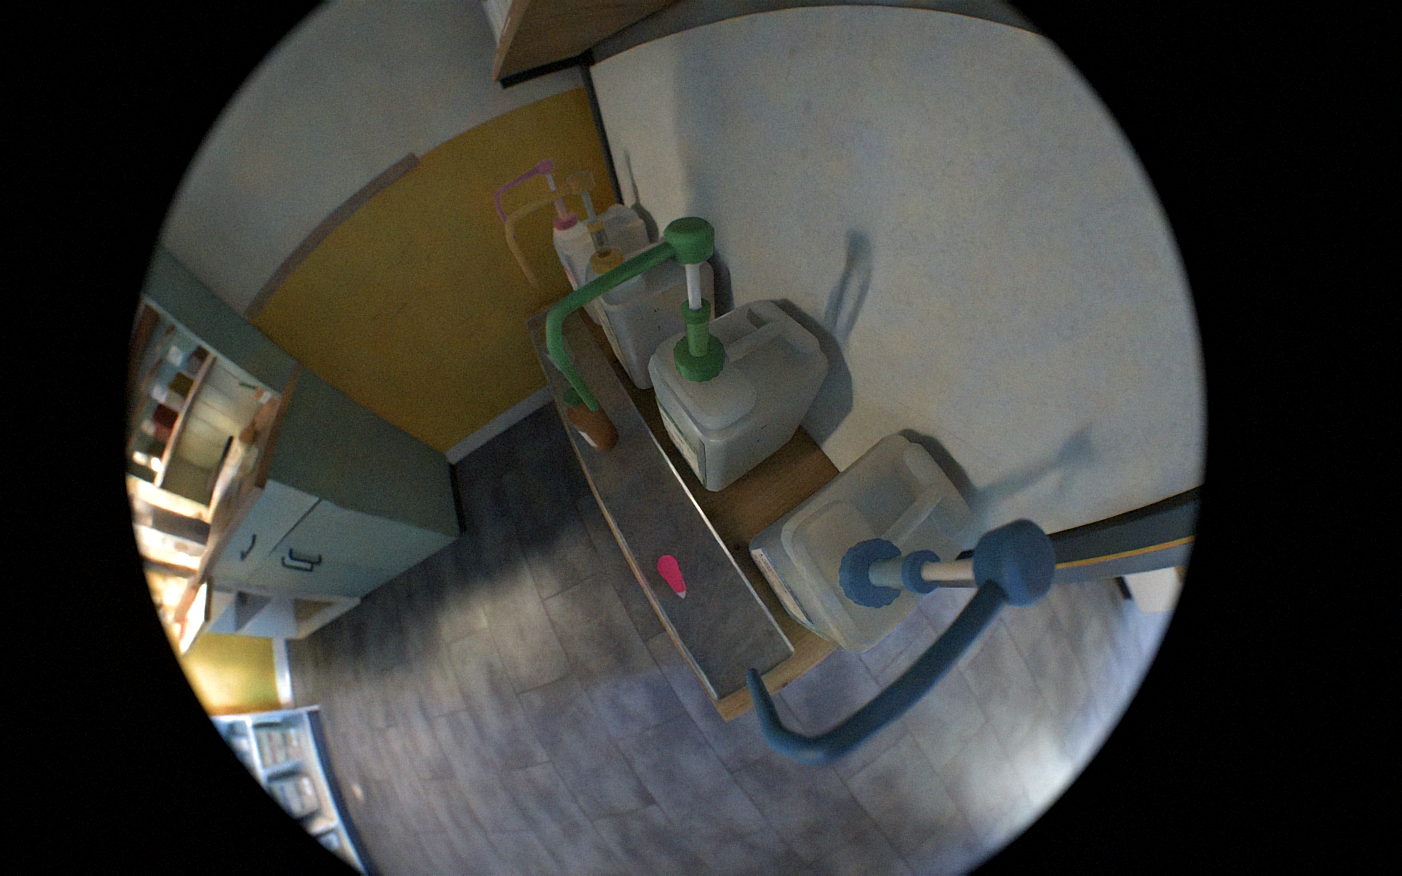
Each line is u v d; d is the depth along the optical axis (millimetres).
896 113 130
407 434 992
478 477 1236
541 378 1250
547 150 587
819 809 427
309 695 631
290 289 389
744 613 451
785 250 372
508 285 852
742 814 470
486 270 769
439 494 1030
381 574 871
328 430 580
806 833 378
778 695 689
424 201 509
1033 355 138
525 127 507
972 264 158
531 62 306
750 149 296
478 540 1086
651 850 410
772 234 374
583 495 1128
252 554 358
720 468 430
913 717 527
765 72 190
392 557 838
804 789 486
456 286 746
